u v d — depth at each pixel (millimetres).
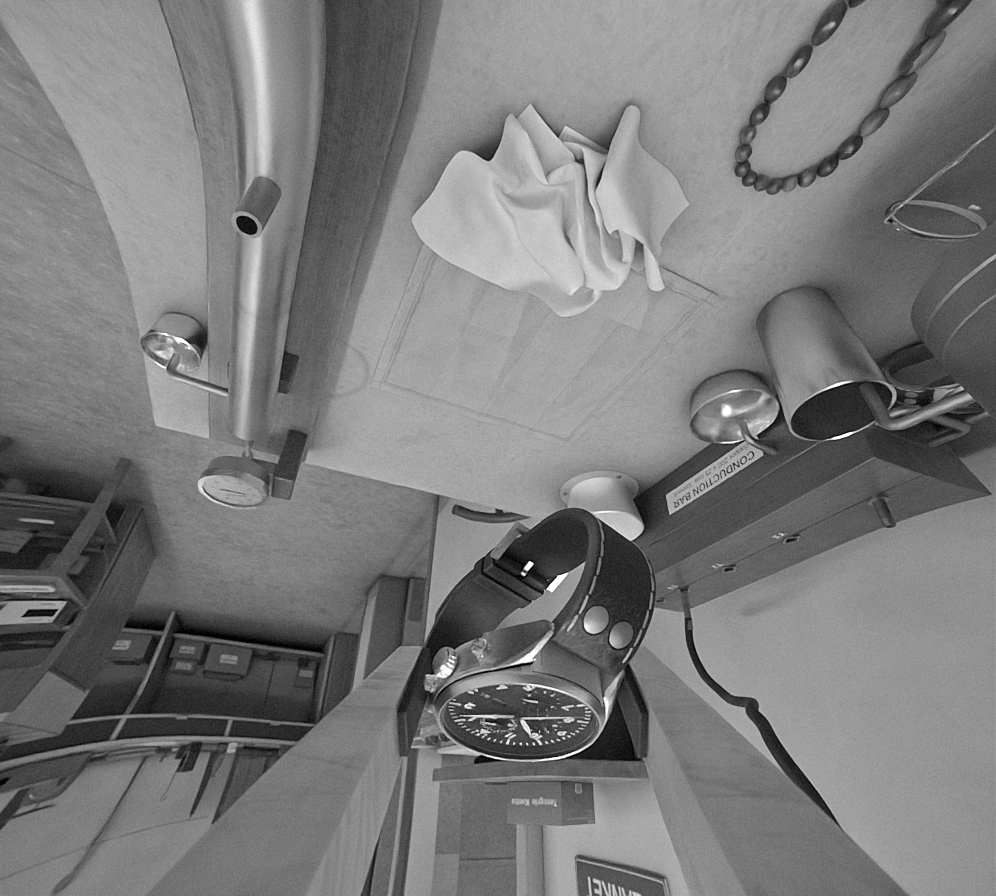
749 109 259
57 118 1008
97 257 1209
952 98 270
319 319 357
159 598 3304
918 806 434
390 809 2246
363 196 283
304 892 66
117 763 3492
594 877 715
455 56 242
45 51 264
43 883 3279
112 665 3701
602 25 234
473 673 113
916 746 435
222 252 313
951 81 265
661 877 620
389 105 244
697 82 249
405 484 570
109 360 1485
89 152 290
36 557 1982
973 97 271
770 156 276
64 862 3311
